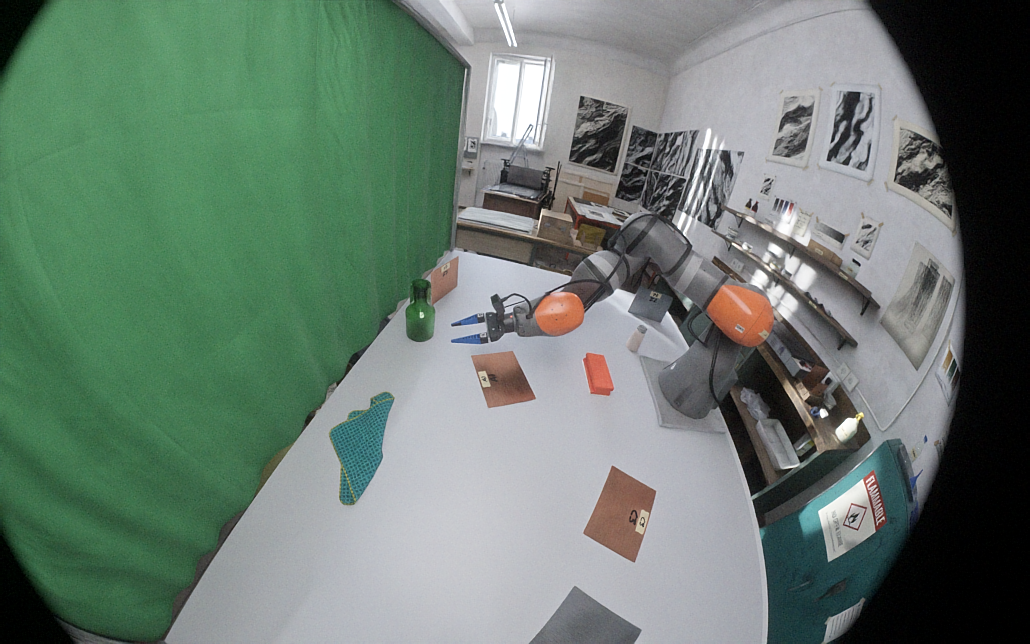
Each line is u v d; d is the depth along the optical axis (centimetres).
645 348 90.0
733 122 154.4
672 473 47.2
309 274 48.5
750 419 88.2
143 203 15.8
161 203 17.8
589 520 40.7
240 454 36.5
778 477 54.8
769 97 92.4
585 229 171.2
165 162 16.5
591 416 64.2
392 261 85.2
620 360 83.7
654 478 47.0
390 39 45.3
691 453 51.1
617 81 325.9
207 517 26.4
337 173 49.0
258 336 39.0
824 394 52.0
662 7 133.8
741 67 114.4
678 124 276.9
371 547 35.2
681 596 21.5
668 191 318.7
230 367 33.1
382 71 49.0
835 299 58.6
